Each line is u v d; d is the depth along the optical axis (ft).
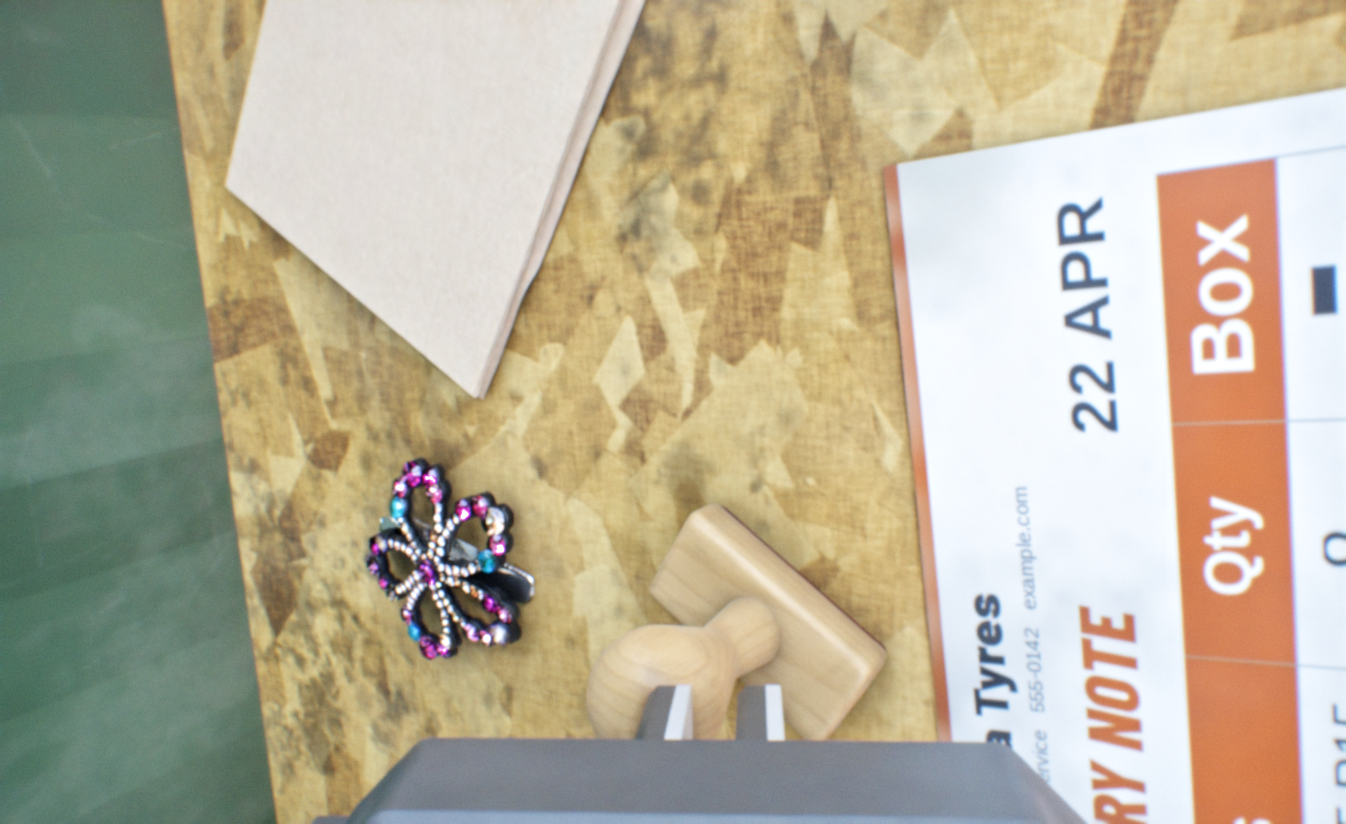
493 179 1.052
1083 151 0.782
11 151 1.576
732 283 0.961
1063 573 0.851
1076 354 0.813
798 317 0.934
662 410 1.028
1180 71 0.745
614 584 1.100
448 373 1.133
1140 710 0.840
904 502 0.915
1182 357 0.775
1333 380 0.729
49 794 1.651
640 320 1.021
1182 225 0.758
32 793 1.632
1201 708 0.816
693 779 0.523
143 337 1.720
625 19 0.959
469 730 1.259
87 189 1.670
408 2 1.064
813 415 0.944
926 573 0.913
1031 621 0.873
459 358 1.121
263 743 1.951
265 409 1.342
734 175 0.940
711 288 0.974
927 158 0.848
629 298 1.023
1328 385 0.731
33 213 1.606
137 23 1.687
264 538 1.394
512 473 1.145
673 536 1.050
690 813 0.494
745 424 0.982
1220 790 0.820
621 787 0.518
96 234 1.685
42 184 1.614
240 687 1.925
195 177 1.326
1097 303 0.798
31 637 1.642
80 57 1.630
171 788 1.806
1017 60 0.799
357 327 1.227
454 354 1.124
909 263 0.866
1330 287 0.719
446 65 1.054
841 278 0.906
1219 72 0.733
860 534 0.943
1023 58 0.797
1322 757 0.778
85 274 1.662
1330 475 0.741
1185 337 0.772
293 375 1.302
